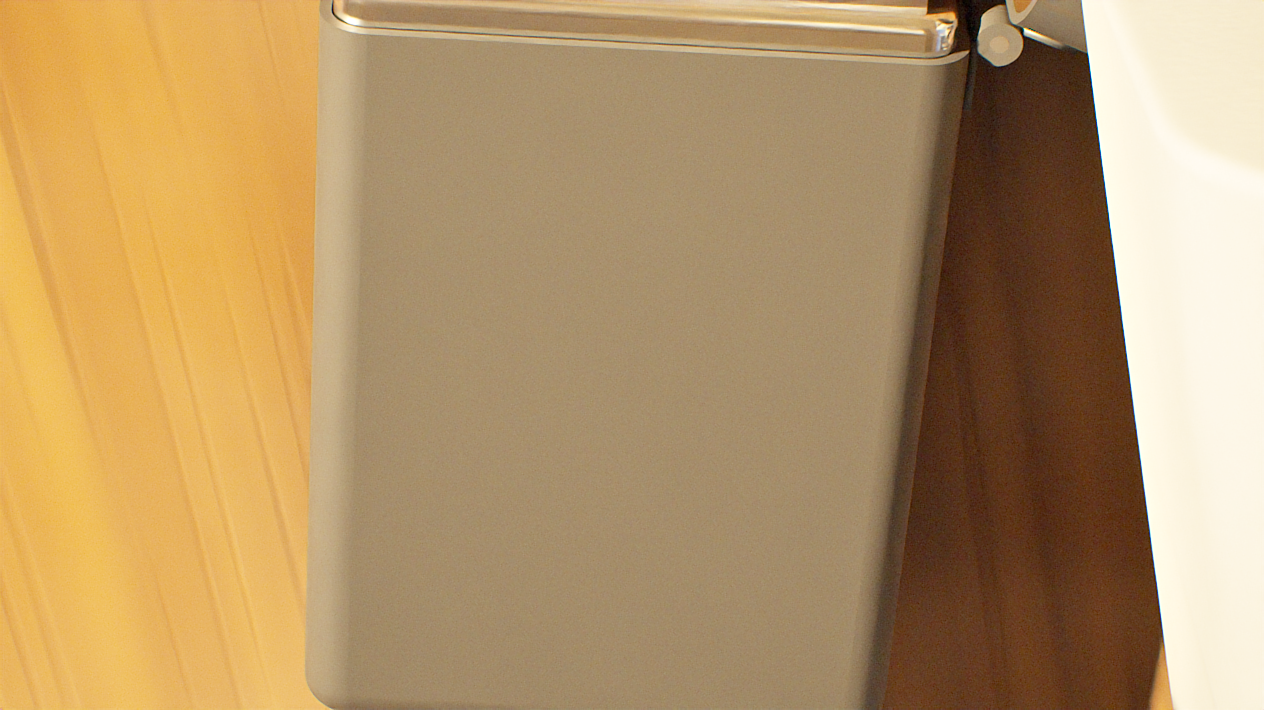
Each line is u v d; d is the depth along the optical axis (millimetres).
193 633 195
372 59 165
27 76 177
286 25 176
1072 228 183
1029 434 189
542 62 165
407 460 177
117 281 184
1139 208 111
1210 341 99
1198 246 97
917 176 168
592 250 170
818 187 169
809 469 177
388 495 178
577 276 171
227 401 187
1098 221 182
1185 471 110
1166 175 99
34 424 188
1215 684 113
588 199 169
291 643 196
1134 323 124
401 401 175
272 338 185
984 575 194
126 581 194
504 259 171
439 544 179
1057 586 195
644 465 177
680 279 171
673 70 165
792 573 181
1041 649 197
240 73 177
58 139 179
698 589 181
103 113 178
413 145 167
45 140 179
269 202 181
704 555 180
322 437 177
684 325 173
